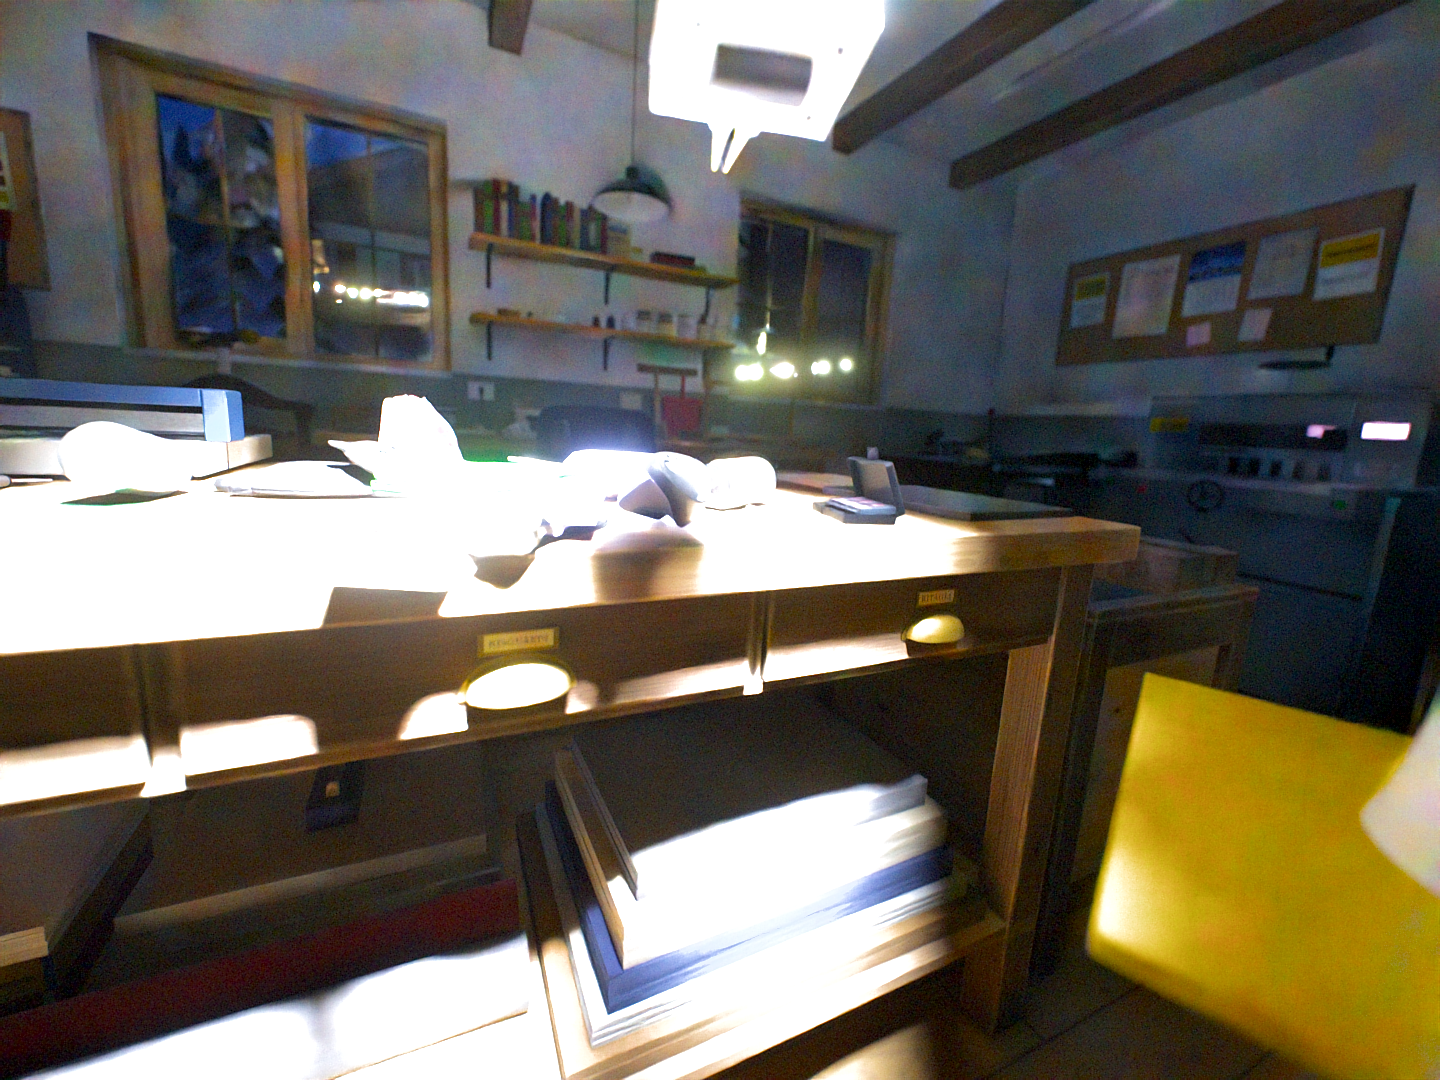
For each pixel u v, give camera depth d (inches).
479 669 20.17
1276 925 9.07
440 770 42.30
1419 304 96.49
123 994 26.96
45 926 27.61
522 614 20.56
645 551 20.36
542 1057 25.38
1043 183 155.51
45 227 85.15
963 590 29.90
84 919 30.41
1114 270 139.28
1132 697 42.86
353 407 85.63
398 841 35.14
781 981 30.87
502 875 37.47
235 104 95.07
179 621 15.17
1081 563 31.03
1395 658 85.97
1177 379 128.31
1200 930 8.90
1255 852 10.71
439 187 109.60
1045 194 155.07
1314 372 108.23
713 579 21.69
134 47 86.89
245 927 31.24
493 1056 25.03
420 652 19.35
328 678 18.33
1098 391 143.73
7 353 79.63
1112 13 96.25
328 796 36.41
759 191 130.42
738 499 29.94
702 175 124.42
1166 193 129.46
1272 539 88.11
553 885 35.80
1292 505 79.14
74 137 84.83
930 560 26.25
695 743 40.09
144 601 14.80
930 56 108.25
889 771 37.98
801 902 32.20
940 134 137.58
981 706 46.97
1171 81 105.40
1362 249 101.90
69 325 87.93
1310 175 108.14
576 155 113.39
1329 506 75.84
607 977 27.50
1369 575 79.00
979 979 39.07
